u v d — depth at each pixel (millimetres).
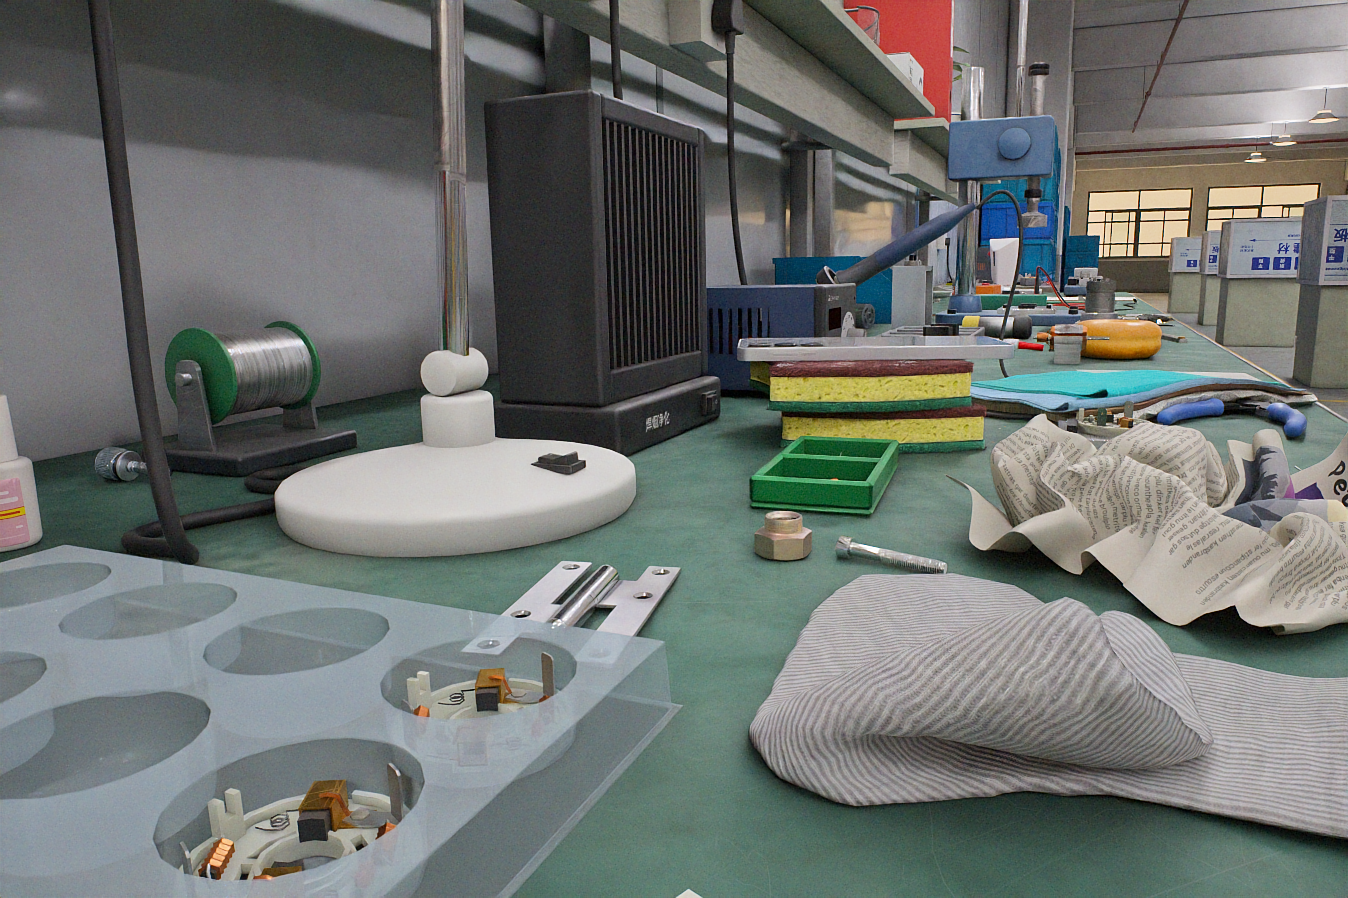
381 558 341
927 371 504
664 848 167
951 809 177
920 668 173
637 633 261
